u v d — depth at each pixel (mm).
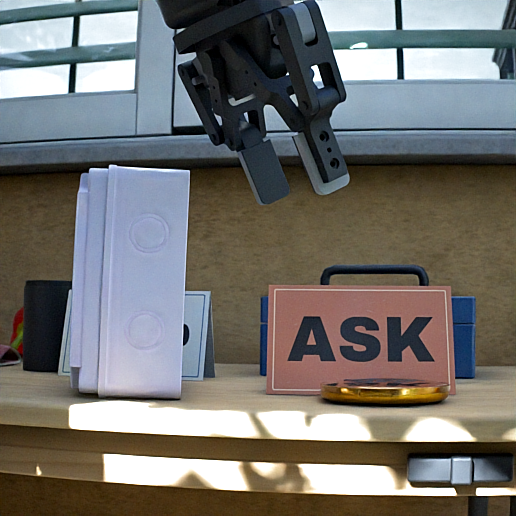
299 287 608
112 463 500
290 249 1070
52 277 1122
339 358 587
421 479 458
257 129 534
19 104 1165
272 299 606
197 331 727
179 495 1069
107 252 521
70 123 1149
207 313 732
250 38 464
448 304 598
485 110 1053
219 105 512
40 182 1136
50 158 1083
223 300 1079
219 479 488
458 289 1030
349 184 1064
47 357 775
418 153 1002
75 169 1121
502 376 782
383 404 496
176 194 530
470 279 1029
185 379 711
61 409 472
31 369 777
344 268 858
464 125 1057
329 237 1063
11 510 1107
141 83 1135
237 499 1056
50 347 776
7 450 512
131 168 531
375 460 473
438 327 592
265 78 465
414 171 1051
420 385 501
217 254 1085
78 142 1140
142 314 522
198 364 715
